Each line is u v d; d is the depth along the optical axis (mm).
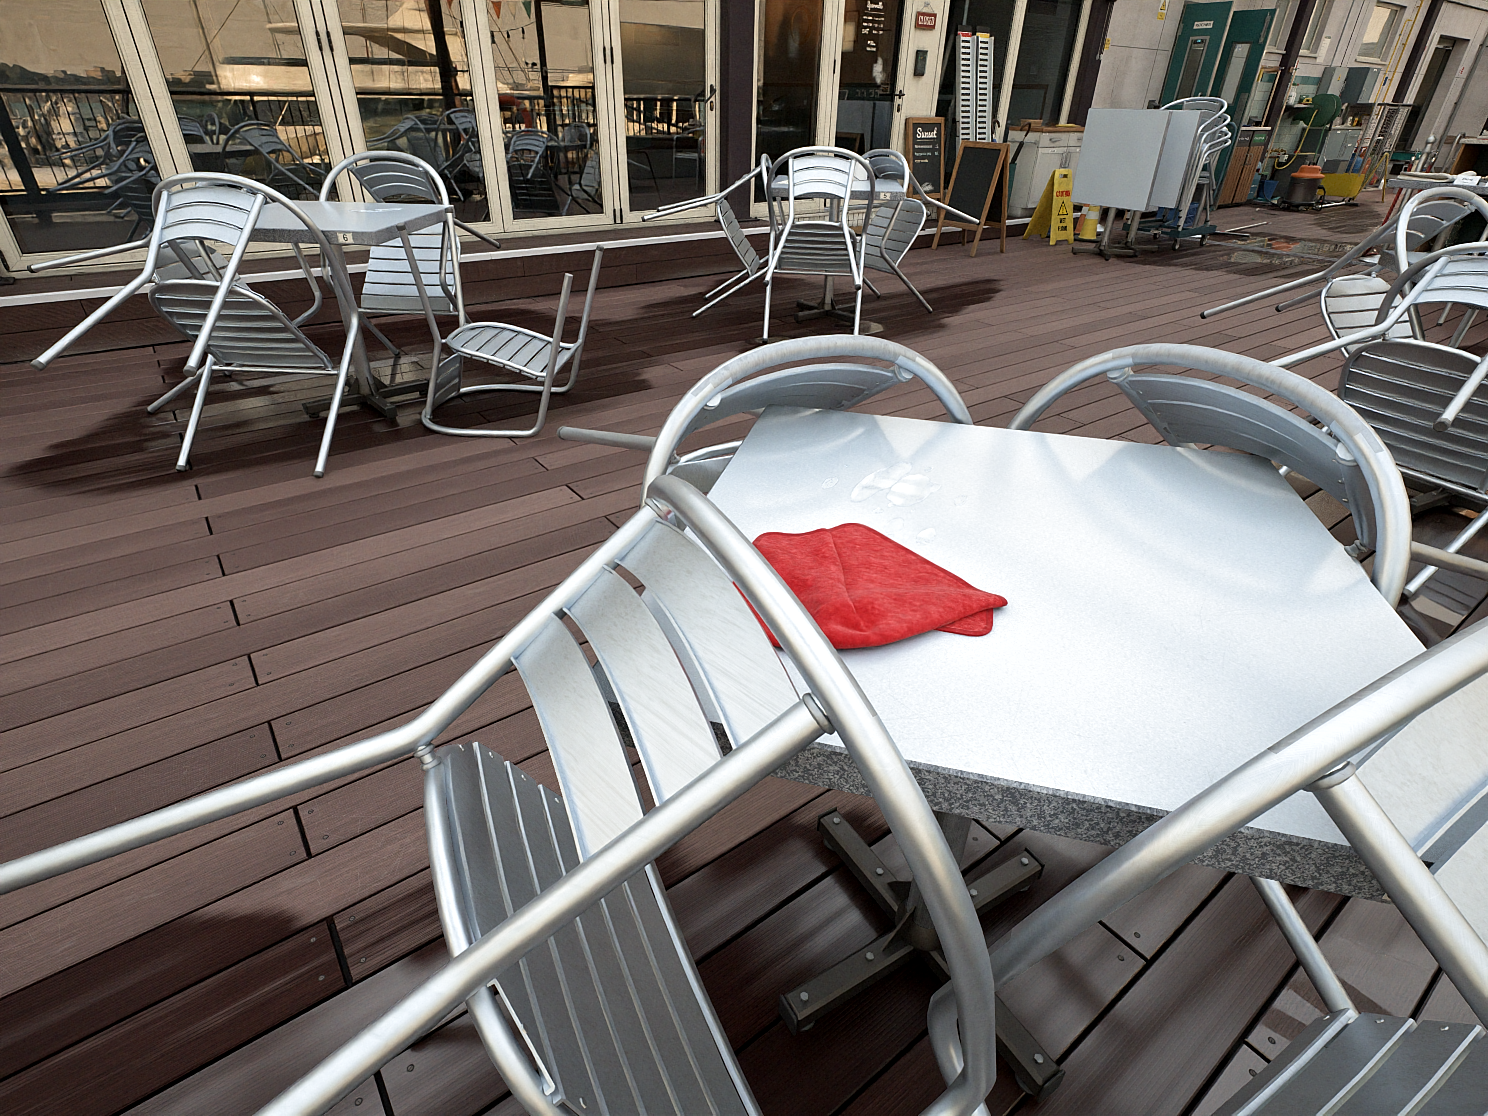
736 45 5391
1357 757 561
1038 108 8122
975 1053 598
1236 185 9724
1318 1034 819
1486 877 446
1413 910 428
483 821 701
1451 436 2121
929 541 821
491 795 755
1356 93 11074
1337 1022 825
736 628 555
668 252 5334
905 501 900
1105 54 7877
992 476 966
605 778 537
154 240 2313
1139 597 736
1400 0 11192
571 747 565
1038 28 7885
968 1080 671
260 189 2351
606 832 518
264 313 2421
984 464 998
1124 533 845
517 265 4754
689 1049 744
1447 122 14352
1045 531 846
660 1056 693
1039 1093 992
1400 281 2249
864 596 694
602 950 747
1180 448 1057
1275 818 511
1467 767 475
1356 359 2202
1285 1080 778
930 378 1093
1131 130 6016
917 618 676
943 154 7003
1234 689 623
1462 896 441
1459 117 14287
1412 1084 695
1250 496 931
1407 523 768
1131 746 566
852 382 1116
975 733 574
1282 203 9875
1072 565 785
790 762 577
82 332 2133
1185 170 6182
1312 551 819
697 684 615
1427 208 2457
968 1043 588
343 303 2952
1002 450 1039
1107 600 731
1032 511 886
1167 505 906
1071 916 510
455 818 653
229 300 2366
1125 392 1072
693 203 4273
